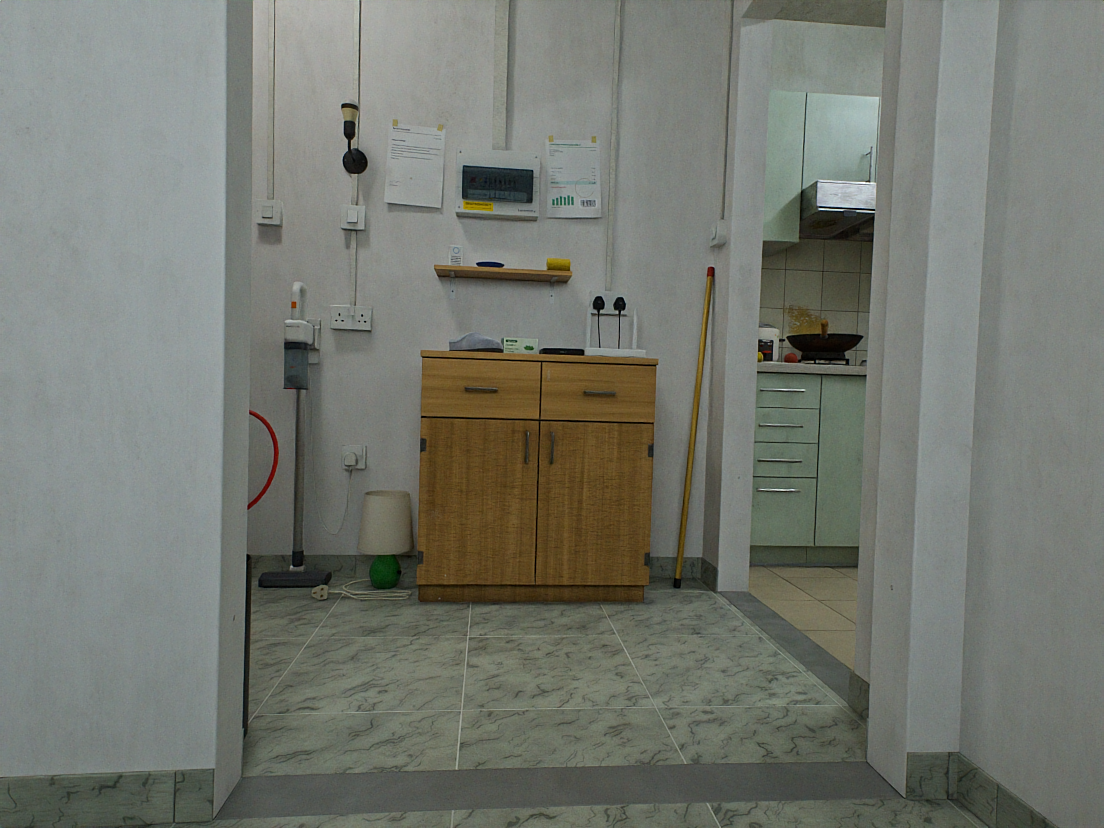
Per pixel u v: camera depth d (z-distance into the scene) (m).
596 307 2.483
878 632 1.281
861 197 2.896
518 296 2.508
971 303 1.175
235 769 1.165
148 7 1.027
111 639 1.053
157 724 1.064
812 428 2.785
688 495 2.479
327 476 2.462
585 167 2.515
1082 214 0.983
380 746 1.306
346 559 2.472
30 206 1.020
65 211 1.025
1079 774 0.966
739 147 2.389
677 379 2.580
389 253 2.456
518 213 2.430
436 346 2.485
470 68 2.462
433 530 2.152
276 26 2.391
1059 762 0.998
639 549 2.222
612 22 2.508
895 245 1.261
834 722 1.465
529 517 2.182
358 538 2.481
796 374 2.770
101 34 1.022
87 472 1.041
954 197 1.165
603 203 2.528
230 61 1.058
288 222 2.418
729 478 2.428
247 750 1.281
